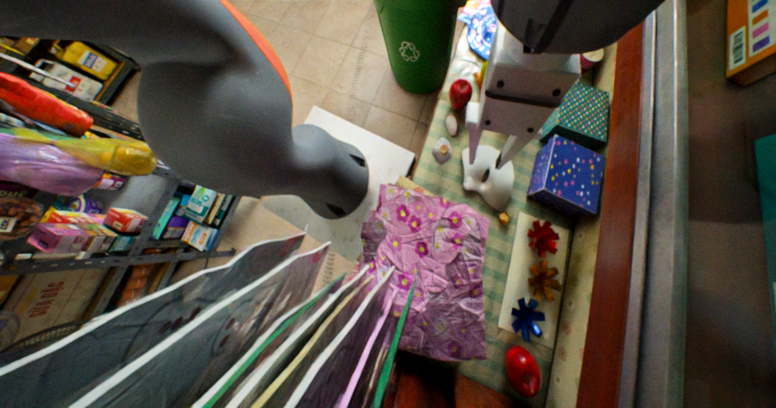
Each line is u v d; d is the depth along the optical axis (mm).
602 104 482
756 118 146
